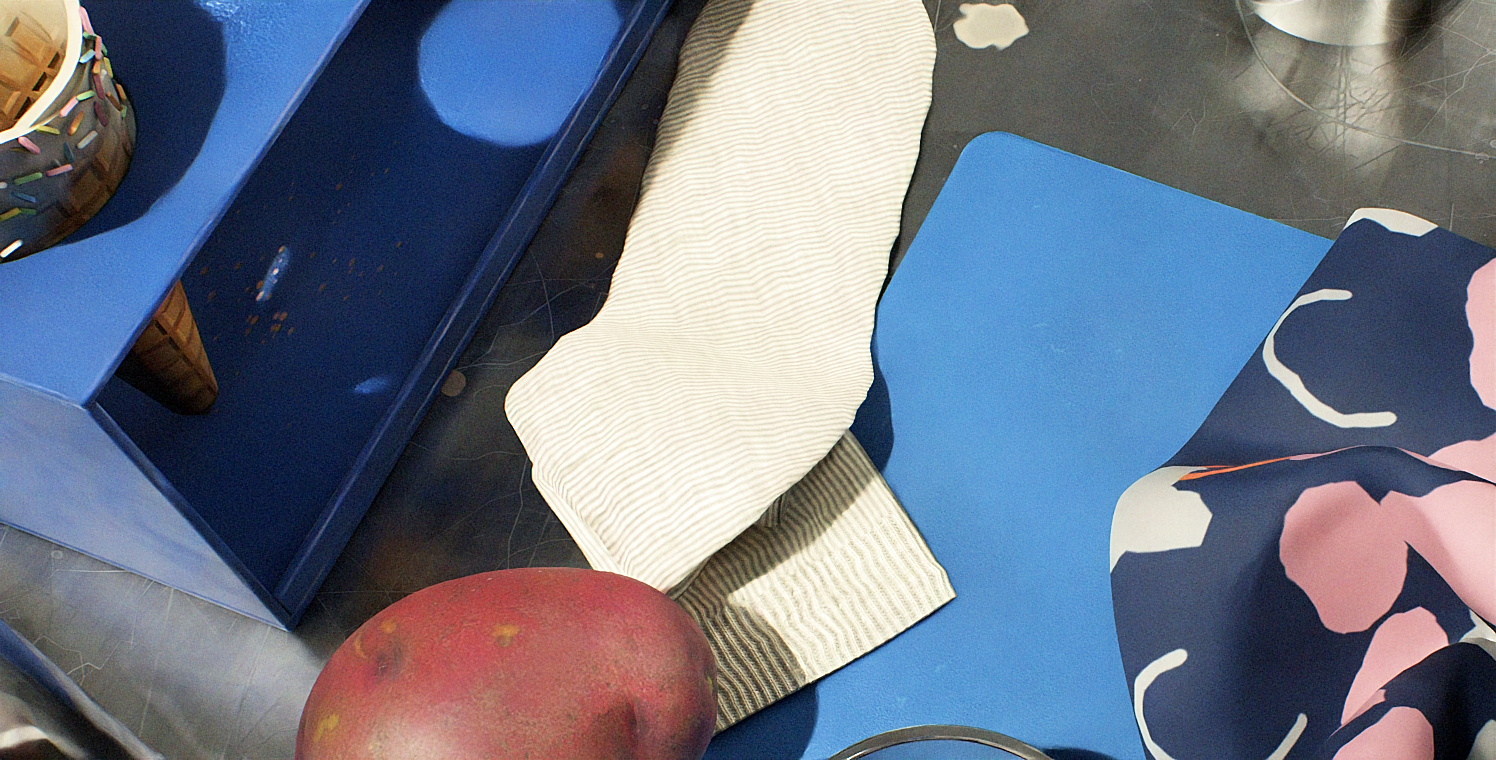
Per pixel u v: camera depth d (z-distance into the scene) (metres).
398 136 0.516
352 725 0.374
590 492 0.445
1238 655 0.409
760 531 0.456
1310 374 0.461
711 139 0.512
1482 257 0.468
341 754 0.373
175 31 0.402
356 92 0.524
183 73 0.397
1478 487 0.396
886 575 0.449
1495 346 0.457
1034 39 0.526
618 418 0.449
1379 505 0.409
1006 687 0.439
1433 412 0.451
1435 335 0.460
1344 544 0.416
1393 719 0.372
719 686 0.439
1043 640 0.444
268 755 0.445
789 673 0.439
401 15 0.534
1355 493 0.405
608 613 0.391
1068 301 0.484
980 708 0.437
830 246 0.493
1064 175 0.501
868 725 0.437
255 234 0.505
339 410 0.480
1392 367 0.456
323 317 0.492
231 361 0.488
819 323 0.484
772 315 0.487
